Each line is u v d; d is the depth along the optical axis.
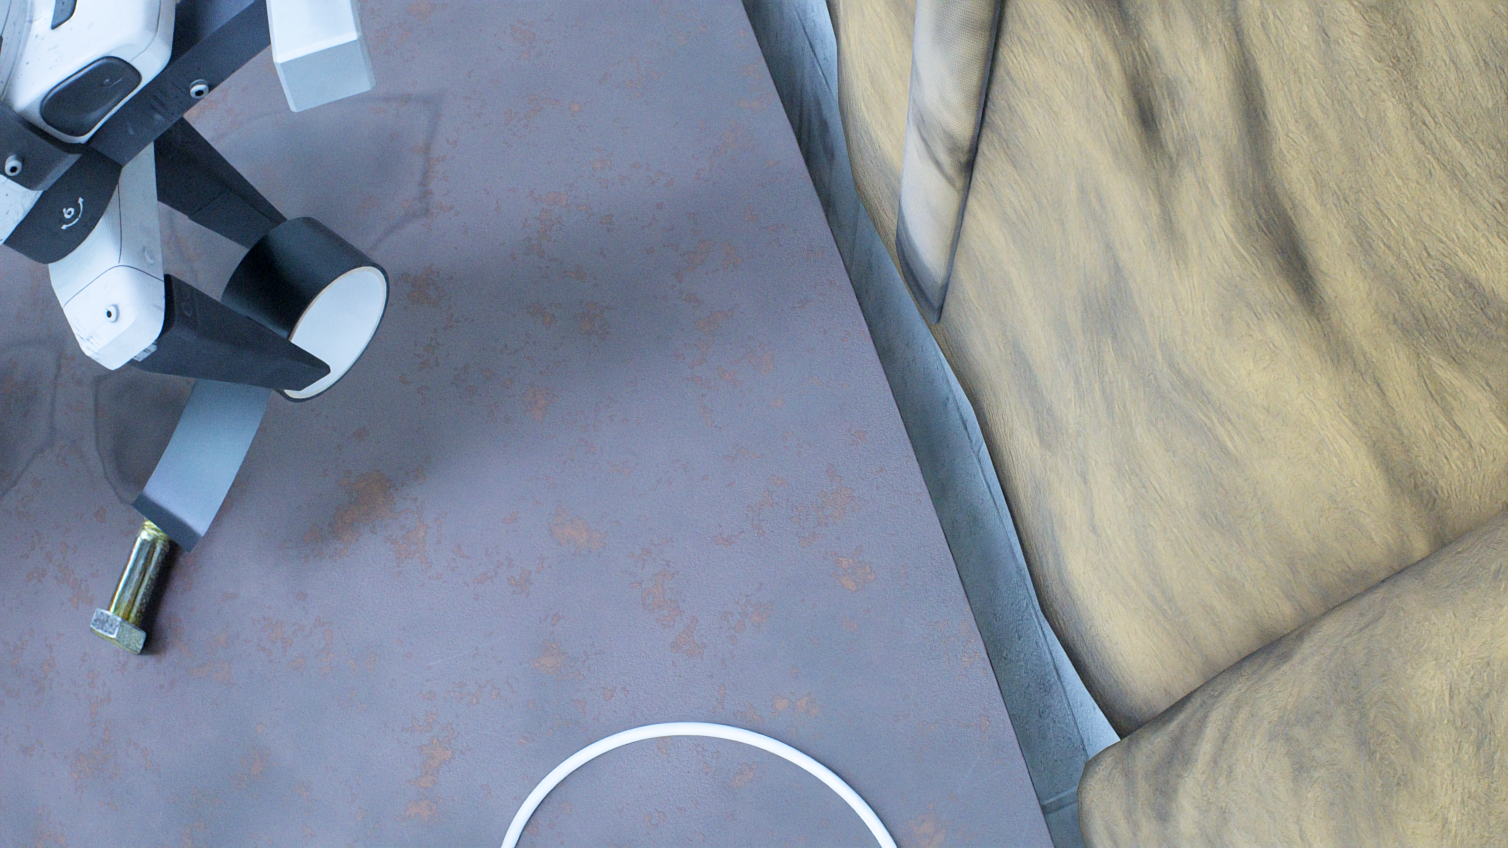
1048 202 0.248
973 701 0.561
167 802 0.535
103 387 0.618
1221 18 0.153
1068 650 0.324
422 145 0.674
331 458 0.603
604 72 0.692
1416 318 0.137
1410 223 0.129
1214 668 0.247
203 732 0.549
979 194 0.282
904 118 0.306
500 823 0.538
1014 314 0.289
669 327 0.631
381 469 0.601
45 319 0.634
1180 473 0.216
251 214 0.466
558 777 0.541
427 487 0.598
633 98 0.685
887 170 0.335
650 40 0.701
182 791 0.537
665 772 0.548
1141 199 0.199
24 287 0.643
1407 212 0.128
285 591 0.577
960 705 0.560
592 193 0.661
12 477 0.597
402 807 0.539
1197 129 0.170
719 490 0.599
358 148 0.674
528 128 0.678
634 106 0.683
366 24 0.709
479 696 0.560
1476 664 0.130
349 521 0.591
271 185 0.665
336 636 0.569
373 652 0.567
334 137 0.677
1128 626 0.275
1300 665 0.186
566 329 0.630
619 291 0.639
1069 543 0.288
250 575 0.580
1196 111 0.169
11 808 0.525
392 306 0.635
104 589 0.575
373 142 0.675
